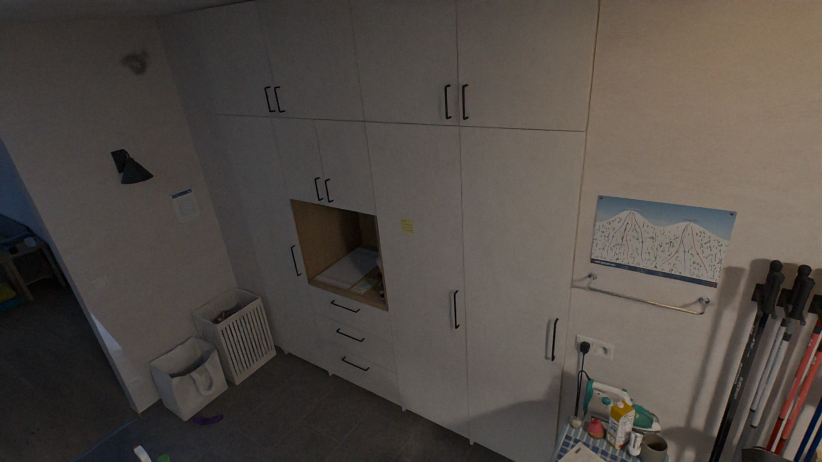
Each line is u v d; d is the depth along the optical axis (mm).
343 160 2294
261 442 2872
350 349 3012
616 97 1468
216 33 2449
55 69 2388
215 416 3098
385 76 1930
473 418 2562
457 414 2633
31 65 2304
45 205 2459
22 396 3487
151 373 3152
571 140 1589
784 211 1340
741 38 1233
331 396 3176
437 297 2317
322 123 2269
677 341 1696
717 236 1466
